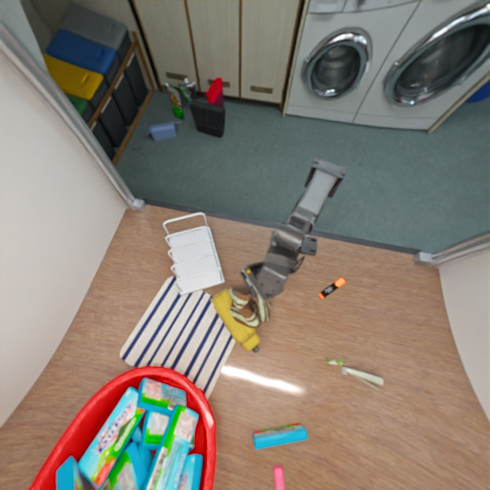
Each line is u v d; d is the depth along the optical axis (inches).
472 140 91.12
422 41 74.28
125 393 30.49
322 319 37.59
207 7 77.12
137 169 88.06
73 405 33.75
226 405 33.28
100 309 38.35
